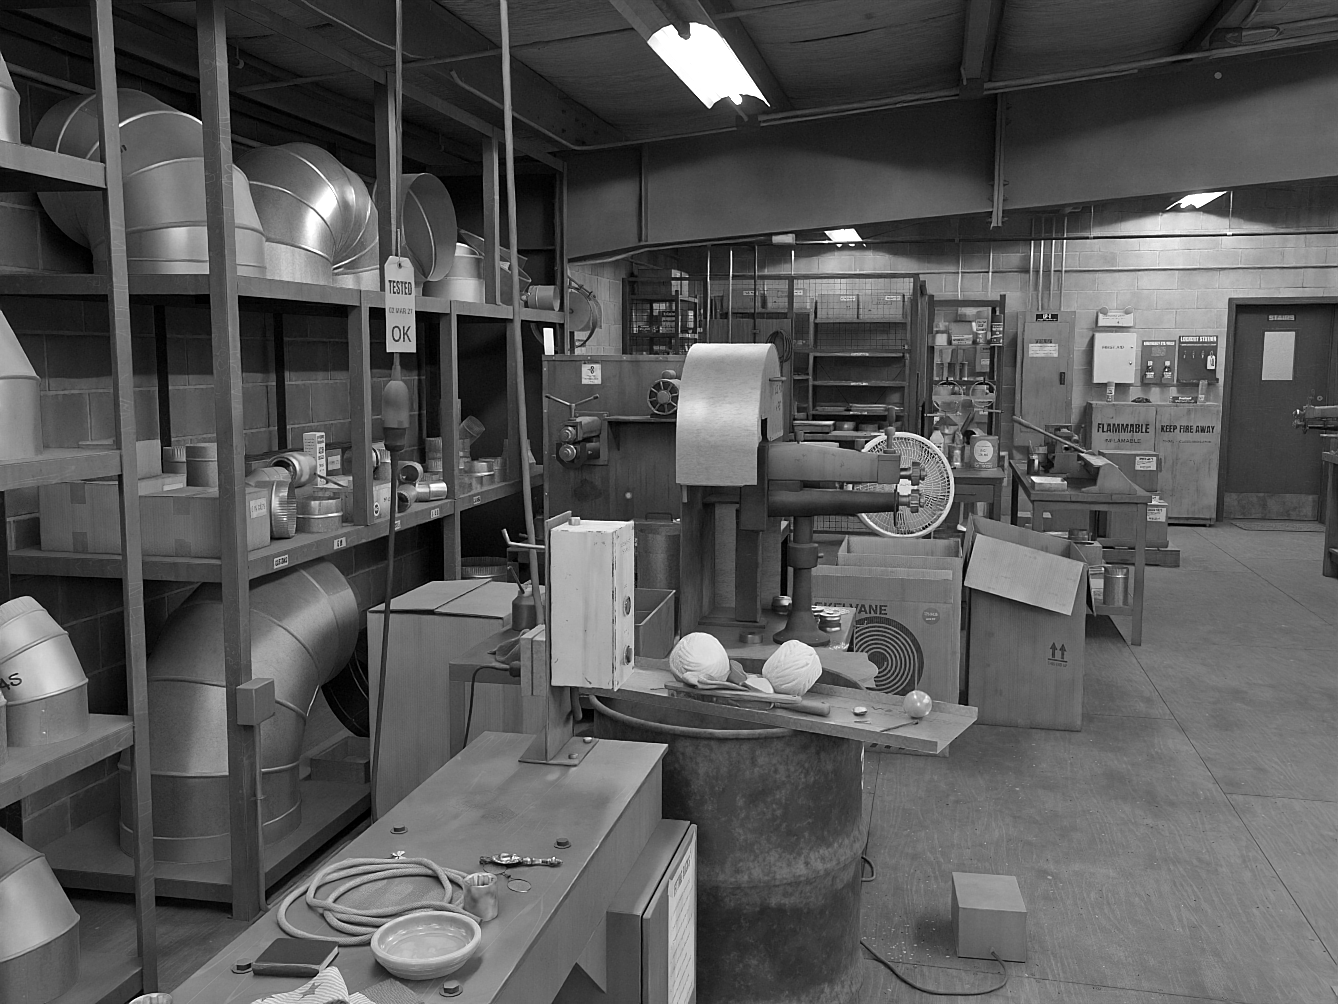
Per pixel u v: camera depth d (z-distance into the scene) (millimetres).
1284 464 11647
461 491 4937
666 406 4941
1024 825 4138
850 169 6037
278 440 4917
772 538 3697
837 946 2414
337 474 4832
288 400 5098
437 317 6306
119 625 4094
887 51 5391
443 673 3900
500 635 3365
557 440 5250
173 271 3363
